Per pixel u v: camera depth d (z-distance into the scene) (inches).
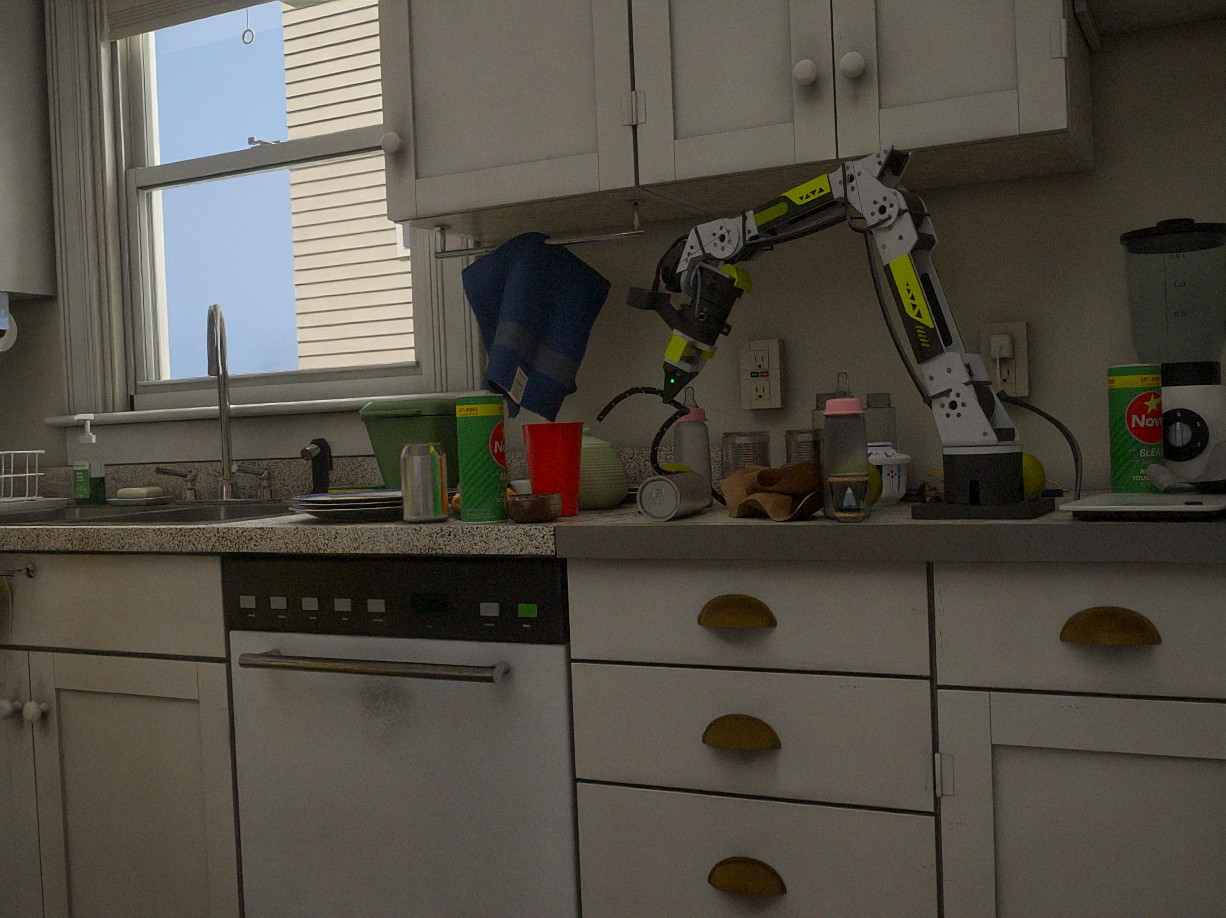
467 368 95.50
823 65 70.04
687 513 67.22
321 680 73.78
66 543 81.48
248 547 74.63
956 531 56.32
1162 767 54.01
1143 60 74.38
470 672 66.32
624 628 64.82
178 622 78.57
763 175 73.26
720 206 83.12
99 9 112.06
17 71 111.93
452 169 81.48
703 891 63.48
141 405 113.38
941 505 59.68
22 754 85.53
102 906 83.17
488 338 83.98
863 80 69.09
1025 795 56.61
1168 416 67.04
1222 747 52.65
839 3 69.49
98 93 112.37
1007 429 60.47
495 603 67.90
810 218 67.73
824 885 60.64
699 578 62.86
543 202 79.17
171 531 77.33
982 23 66.47
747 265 85.88
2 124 110.45
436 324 96.33
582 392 91.89
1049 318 77.37
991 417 61.57
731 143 72.63
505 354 79.67
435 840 70.67
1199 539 51.93
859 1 68.99
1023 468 65.71
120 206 113.53
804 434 74.39
